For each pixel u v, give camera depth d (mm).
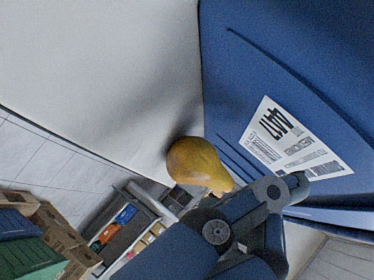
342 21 97
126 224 3305
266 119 188
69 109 117
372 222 158
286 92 143
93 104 131
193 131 376
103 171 2477
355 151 129
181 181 311
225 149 415
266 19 111
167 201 7085
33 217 1566
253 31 120
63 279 1442
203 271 118
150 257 122
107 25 97
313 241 3050
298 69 116
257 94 175
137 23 111
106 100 139
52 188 1826
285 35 108
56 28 76
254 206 155
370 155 118
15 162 1260
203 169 300
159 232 2837
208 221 137
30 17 63
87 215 2965
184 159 295
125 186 3454
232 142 343
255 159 322
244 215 149
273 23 109
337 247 2623
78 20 82
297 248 3044
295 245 3060
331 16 99
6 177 1256
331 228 262
